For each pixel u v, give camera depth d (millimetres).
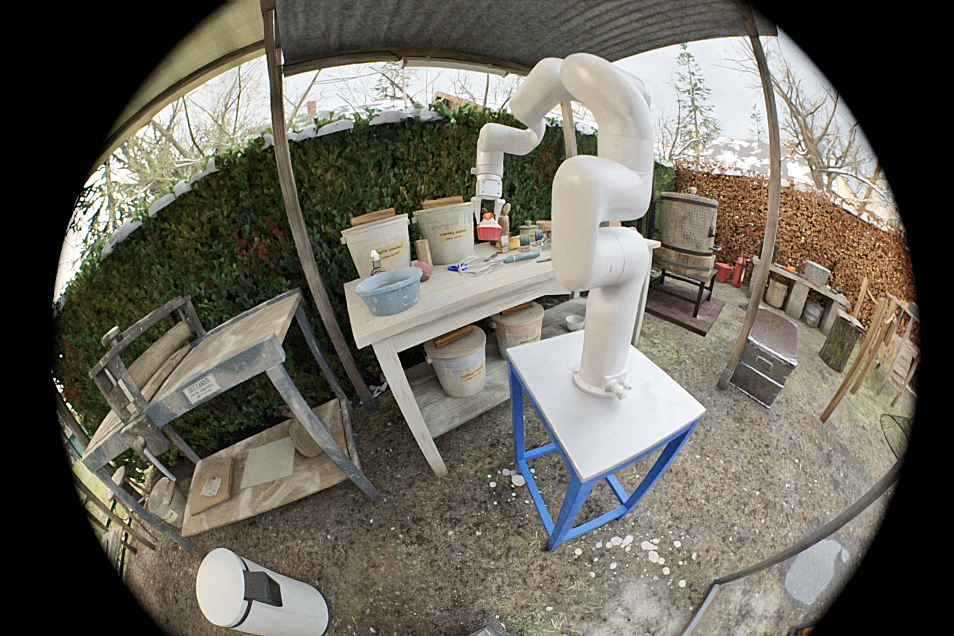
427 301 684
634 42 519
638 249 324
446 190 1293
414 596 564
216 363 405
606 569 576
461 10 406
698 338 1577
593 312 410
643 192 261
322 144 845
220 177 590
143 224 355
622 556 599
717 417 970
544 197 1671
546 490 897
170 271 573
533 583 588
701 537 541
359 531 778
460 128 1133
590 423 417
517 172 1445
